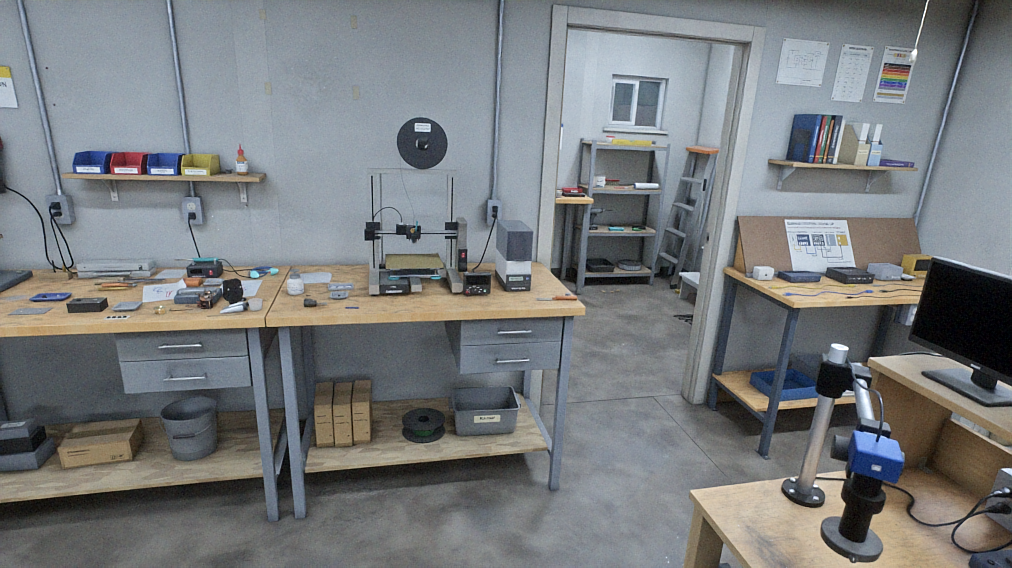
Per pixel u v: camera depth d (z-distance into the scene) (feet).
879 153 9.628
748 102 9.366
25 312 6.192
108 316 6.176
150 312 6.400
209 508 7.603
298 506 7.451
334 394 8.185
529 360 7.599
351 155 8.193
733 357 11.036
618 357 13.074
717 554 4.168
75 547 6.850
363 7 7.626
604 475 8.794
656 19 8.573
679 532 7.664
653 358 13.124
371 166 8.308
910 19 9.639
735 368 11.135
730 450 9.636
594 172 18.161
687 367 11.248
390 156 8.328
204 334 6.473
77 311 6.266
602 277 19.296
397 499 7.998
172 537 7.076
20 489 6.924
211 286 7.365
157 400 8.635
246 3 7.289
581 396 11.197
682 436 9.985
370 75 7.916
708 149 17.464
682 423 10.409
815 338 11.389
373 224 7.655
